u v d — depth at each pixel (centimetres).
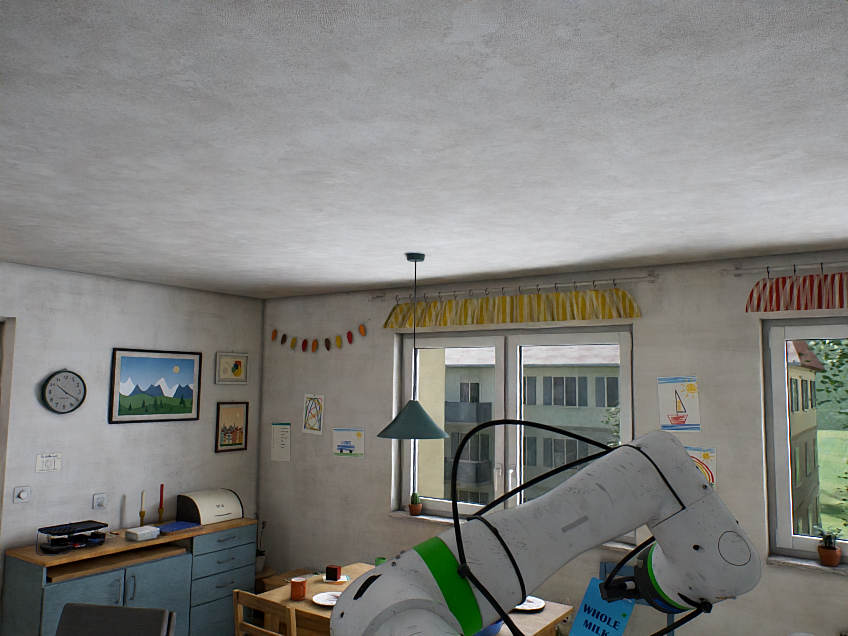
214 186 238.4
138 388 463.3
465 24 128.9
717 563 85.9
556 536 85.1
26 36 135.6
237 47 139.0
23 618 371.8
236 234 315.8
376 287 484.3
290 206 264.2
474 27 130.0
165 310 484.2
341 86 156.6
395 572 80.1
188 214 279.0
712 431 357.9
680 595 91.7
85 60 145.5
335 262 385.9
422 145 194.7
